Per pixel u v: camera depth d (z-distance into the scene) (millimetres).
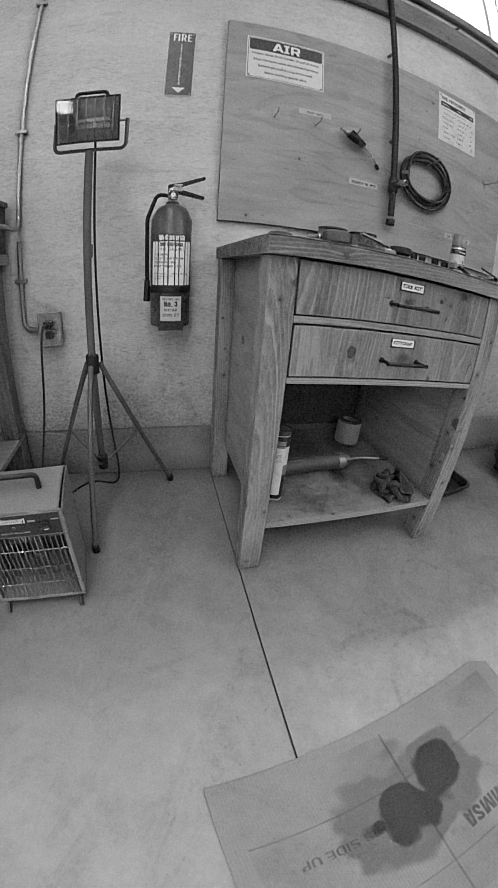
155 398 1354
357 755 508
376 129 959
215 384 1277
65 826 345
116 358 1252
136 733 557
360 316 713
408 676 672
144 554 1044
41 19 561
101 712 589
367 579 975
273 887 267
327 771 484
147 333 1231
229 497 1337
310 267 646
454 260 1090
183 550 1073
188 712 614
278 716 609
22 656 675
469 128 957
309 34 746
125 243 1068
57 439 1326
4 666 639
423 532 1132
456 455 981
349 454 1318
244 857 327
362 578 980
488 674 625
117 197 987
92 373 1012
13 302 1075
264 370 734
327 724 585
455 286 696
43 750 482
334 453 1207
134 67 757
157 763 502
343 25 721
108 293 1137
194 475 1462
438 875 218
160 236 965
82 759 484
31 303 1093
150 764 498
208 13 669
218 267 1129
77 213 985
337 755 514
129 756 508
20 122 763
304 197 1071
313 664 728
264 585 959
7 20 521
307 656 749
